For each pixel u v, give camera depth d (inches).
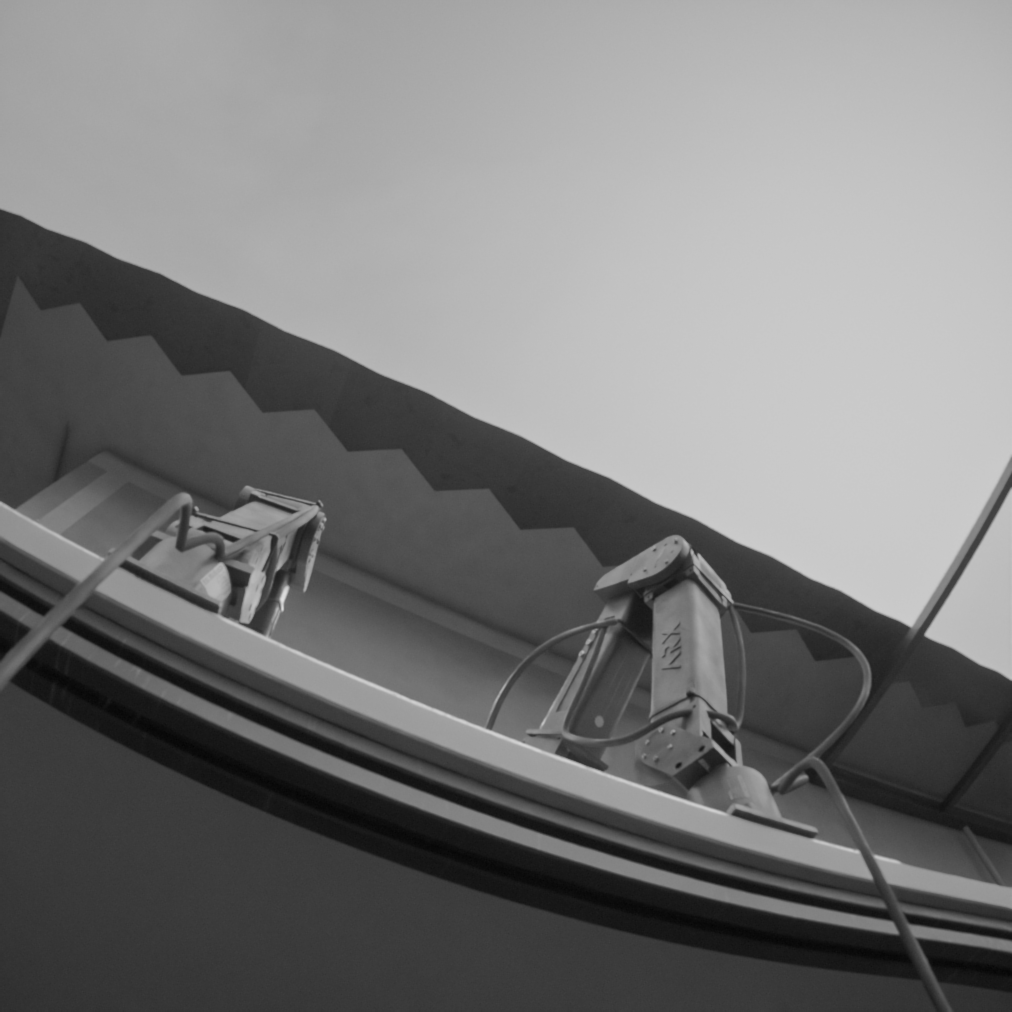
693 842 15.39
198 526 20.62
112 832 15.57
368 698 14.86
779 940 14.87
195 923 16.53
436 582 100.41
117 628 13.51
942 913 16.33
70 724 14.56
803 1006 17.85
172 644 13.85
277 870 15.72
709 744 20.28
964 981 15.79
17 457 94.85
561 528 98.03
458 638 95.64
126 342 90.12
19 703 14.44
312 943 16.58
